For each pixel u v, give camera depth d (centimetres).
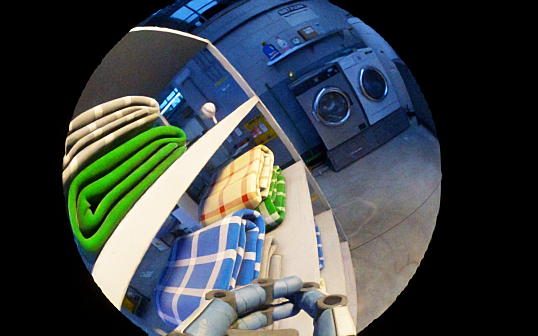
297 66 199.9
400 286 52.8
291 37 177.8
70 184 12.3
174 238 376.5
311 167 247.1
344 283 57.9
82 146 14.9
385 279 70.8
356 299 70.1
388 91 140.6
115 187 19.4
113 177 20.0
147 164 25.4
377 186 138.8
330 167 216.2
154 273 291.5
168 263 44.6
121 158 22.5
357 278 90.0
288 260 45.5
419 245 62.6
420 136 121.3
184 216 285.8
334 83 154.4
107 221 15.7
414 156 118.2
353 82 149.1
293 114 236.0
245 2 148.2
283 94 223.8
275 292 9.9
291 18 159.1
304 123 239.9
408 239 77.1
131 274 8.8
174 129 36.4
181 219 291.6
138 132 30.5
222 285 26.7
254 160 68.7
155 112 34.8
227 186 65.8
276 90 222.4
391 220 102.8
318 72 151.8
